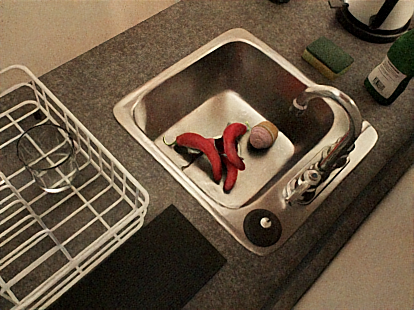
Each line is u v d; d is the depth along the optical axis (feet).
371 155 2.479
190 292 1.908
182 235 2.049
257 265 2.028
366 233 1.613
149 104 2.621
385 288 0.920
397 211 1.465
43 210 2.042
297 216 2.193
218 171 2.741
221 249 2.048
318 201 2.253
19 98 2.381
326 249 1.773
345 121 2.590
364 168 2.422
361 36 3.010
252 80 3.065
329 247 1.780
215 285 1.951
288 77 2.800
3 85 2.726
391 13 2.842
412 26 3.184
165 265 1.959
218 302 1.911
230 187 2.734
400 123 2.644
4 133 2.246
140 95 2.495
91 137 1.887
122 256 1.957
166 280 1.923
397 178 2.018
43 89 2.004
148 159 2.271
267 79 2.954
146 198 1.758
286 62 2.802
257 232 2.089
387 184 1.992
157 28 2.836
